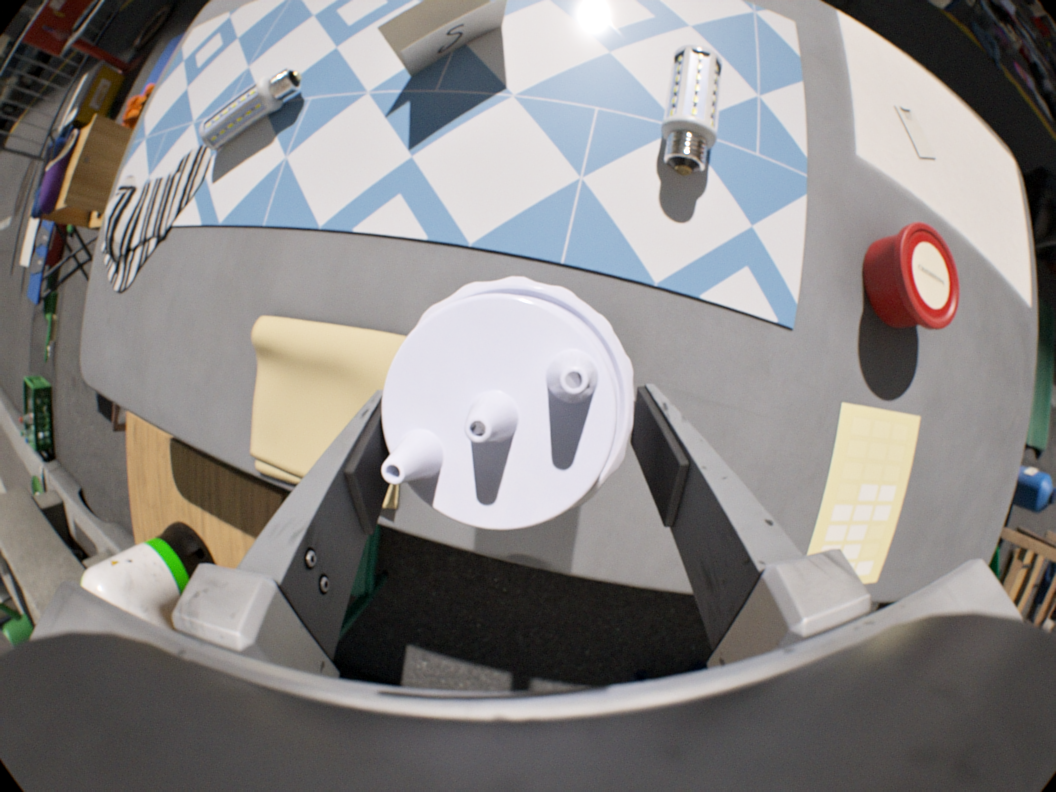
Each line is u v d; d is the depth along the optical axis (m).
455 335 0.084
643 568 0.267
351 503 0.073
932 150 0.205
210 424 0.286
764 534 0.053
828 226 0.234
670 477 0.078
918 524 0.246
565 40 0.233
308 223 0.261
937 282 0.183
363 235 0.261
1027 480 0.734
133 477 0.525
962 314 0.225
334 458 0.071
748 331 0.247
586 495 0.107
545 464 0.085
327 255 0.264
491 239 0.253
